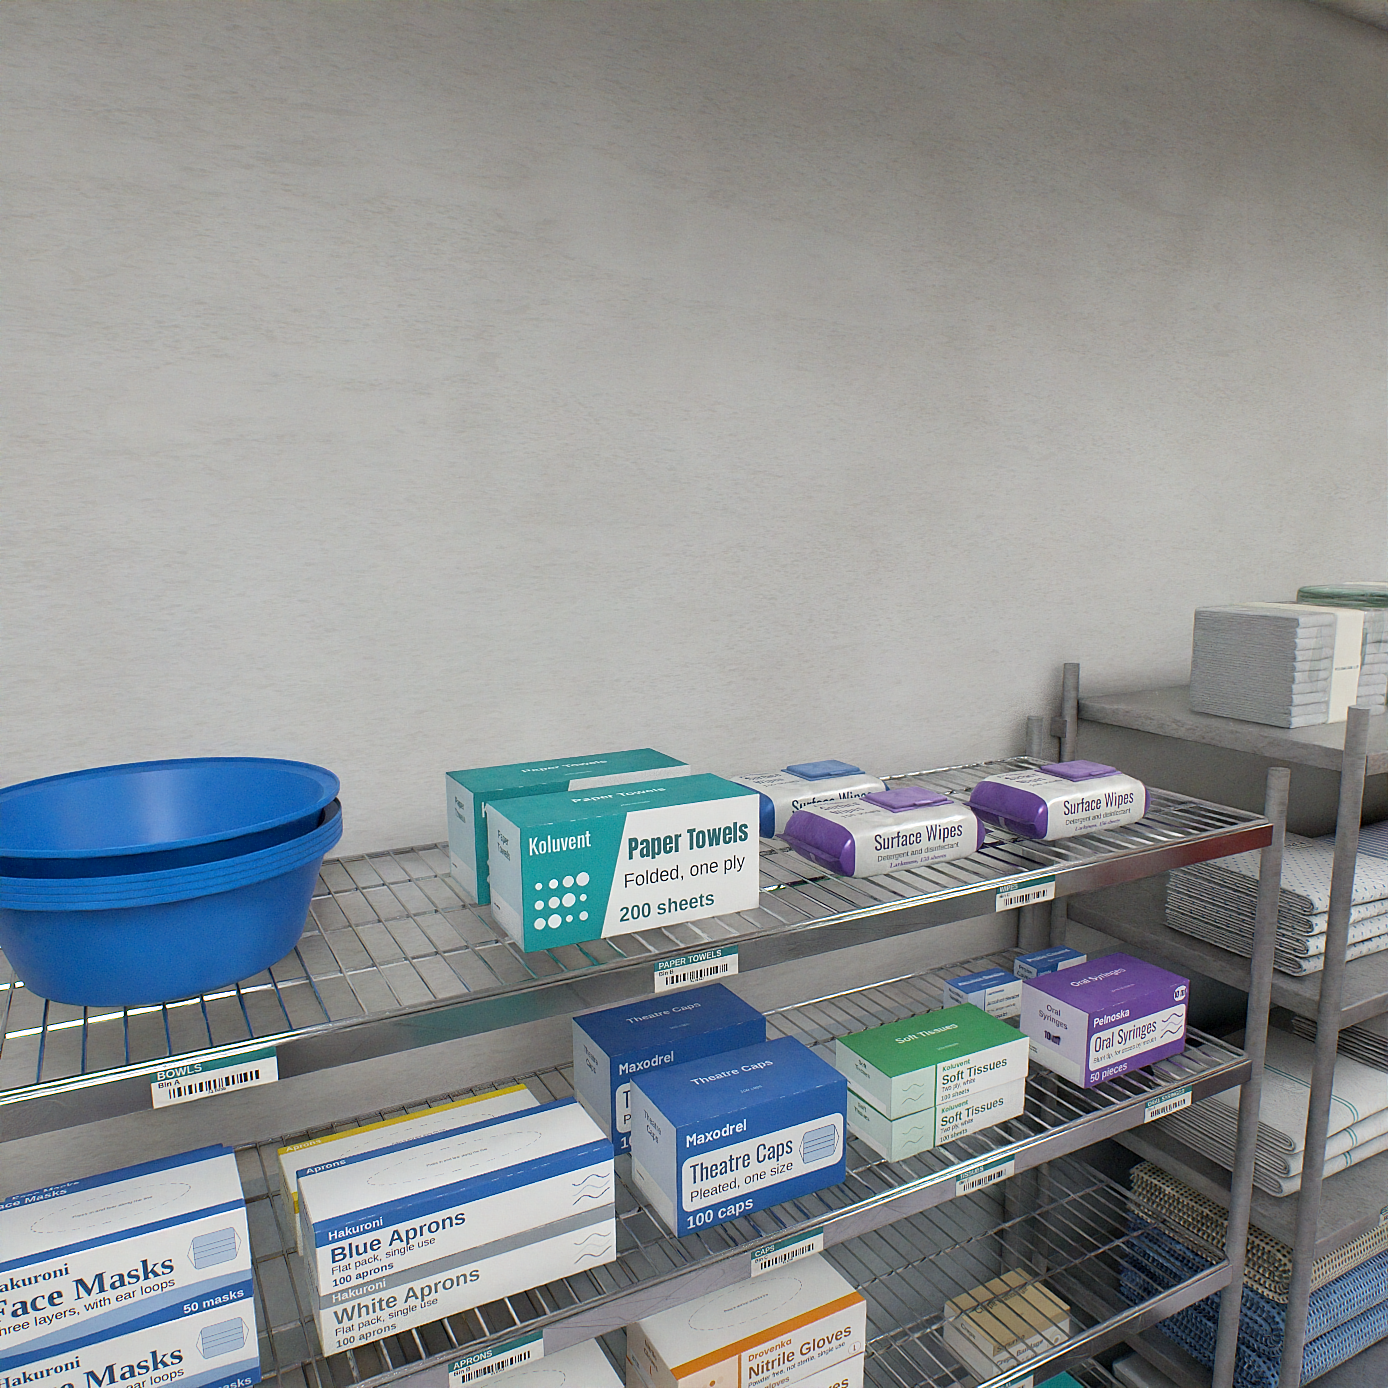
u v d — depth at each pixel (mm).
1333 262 1956
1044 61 1580
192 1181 895
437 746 1296
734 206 1378
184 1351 854
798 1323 1181
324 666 1221
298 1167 1084
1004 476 1655
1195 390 1829
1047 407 1676
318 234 1154
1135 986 1391
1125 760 1876
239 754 1191
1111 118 1656
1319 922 1485
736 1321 1185
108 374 1081
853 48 1427
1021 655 1724
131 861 806
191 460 1128
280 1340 1307
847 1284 1241
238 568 1164
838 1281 1246
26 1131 737
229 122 1099
